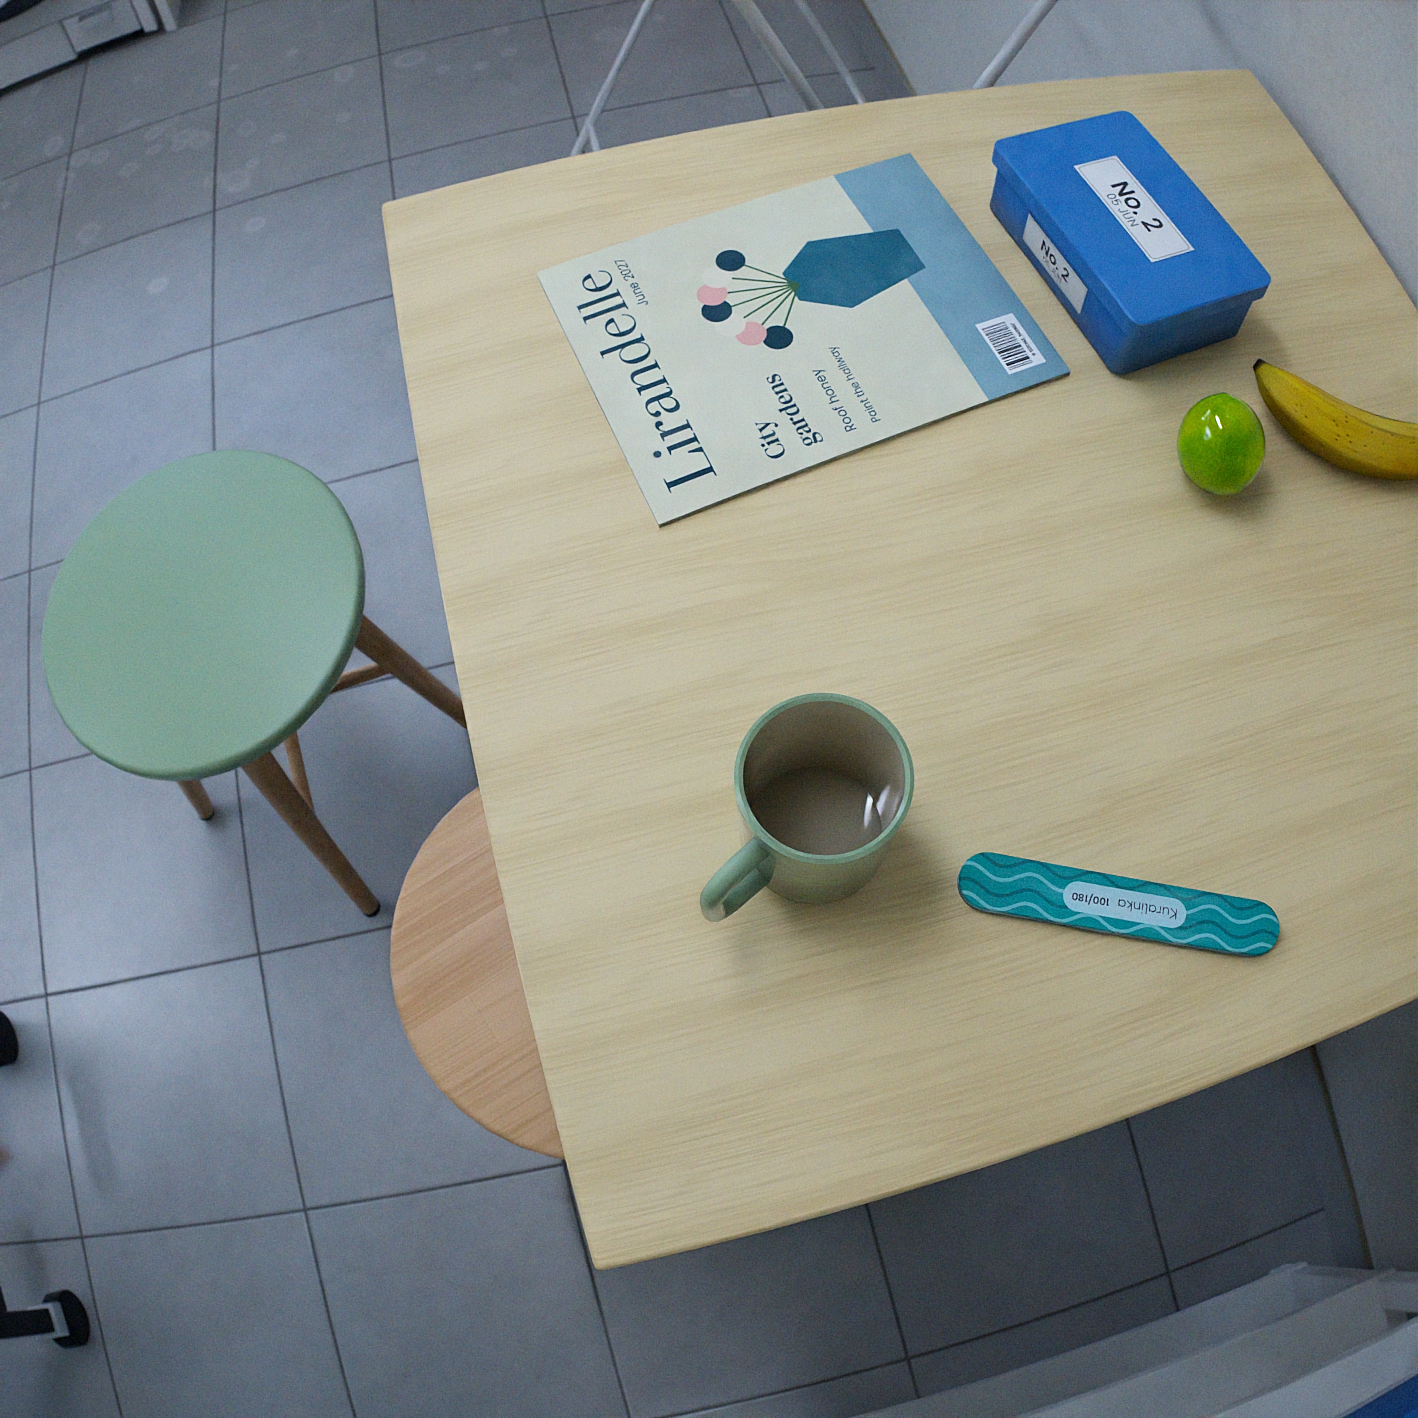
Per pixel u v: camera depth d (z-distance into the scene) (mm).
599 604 695
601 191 815
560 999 614
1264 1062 593
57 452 1633
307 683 997
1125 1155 1262
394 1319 1205
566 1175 1268
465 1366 1186
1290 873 630
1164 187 736
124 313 1728
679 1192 577
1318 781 649
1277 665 676
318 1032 1327
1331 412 695
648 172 822
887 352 753
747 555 705
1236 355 759
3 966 1350
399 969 908
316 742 1458
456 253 797
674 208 808
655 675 679
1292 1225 1220
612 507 719
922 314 765
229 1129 1283
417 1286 1220
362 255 1748
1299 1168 1245
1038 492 719
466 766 1444
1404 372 757
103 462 1622
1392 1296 922
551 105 1863
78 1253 1219
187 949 1362
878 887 633
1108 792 650
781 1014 610
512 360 760
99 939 1365
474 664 683
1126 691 671
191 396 1659
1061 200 729
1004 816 646
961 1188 1256
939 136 834
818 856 545
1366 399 747
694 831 646
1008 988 612
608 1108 593
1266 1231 1219
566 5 1972
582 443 736
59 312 1739
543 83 1886
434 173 1810
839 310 766
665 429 733
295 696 992
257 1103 1295
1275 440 734
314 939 1368
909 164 816
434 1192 1260
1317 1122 1221
